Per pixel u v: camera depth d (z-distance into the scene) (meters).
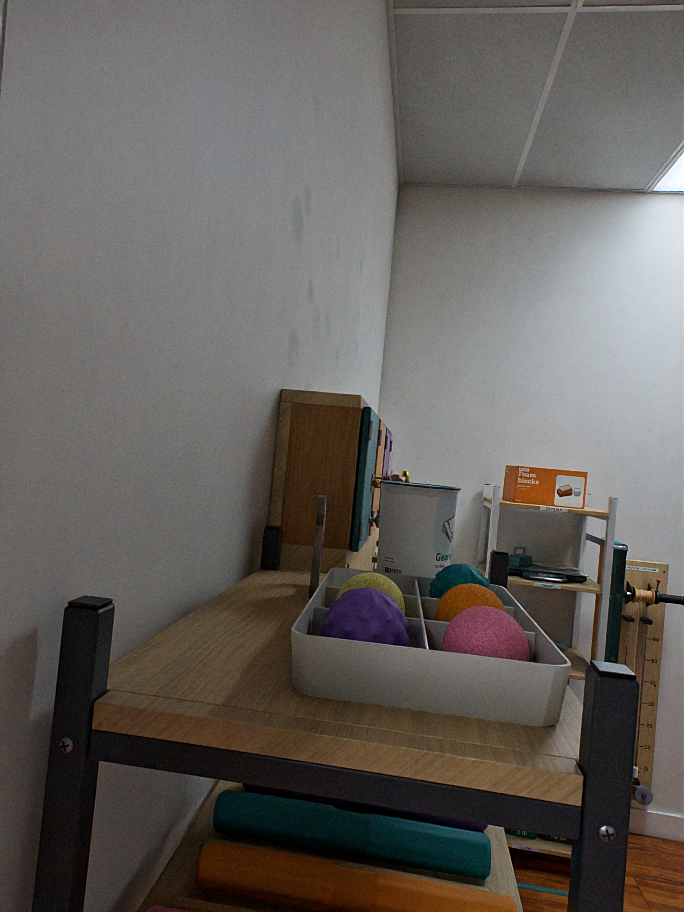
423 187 3.206
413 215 3.210
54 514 0.424
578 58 2.160
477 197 3.170
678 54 2.103
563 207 3.115
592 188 3.078
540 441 3.109
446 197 3.190
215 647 0.551
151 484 0.572
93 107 0.428
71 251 0.416
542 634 0.525
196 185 0.614
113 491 0.502
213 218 0.667
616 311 3.074
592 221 3.096
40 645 0.422
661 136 2.587
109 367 0.478
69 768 0.414
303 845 0.699
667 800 3.006
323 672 0.453
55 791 0.415
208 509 0.734
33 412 0.391
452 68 2.268
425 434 3.182
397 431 3.201
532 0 1.922
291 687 0.472
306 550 1.024
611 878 0.369
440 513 0.794
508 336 3.138
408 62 2.256
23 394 0.380
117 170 0.465
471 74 2.292
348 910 0.601
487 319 3.153
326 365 1.482
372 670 0.449
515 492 2.720
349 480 1.017
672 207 3.050
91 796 0.429
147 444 0.556
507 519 3.123
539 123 2.565
